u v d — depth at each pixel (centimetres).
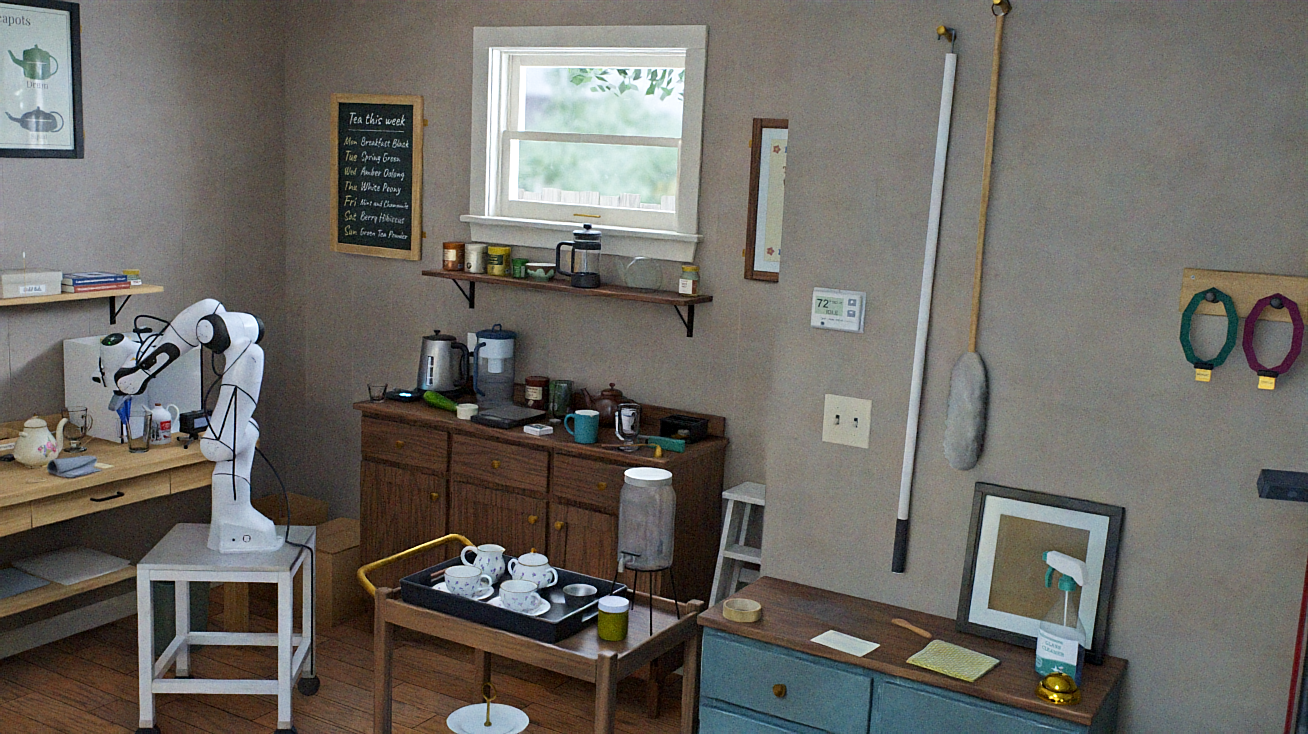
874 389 300.4
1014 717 256.7
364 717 412.2
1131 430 271.9
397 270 503.4
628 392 454.9
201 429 440.3
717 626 289.3
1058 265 275.5
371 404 461.3
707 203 429.7
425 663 456.1
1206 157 258.1
